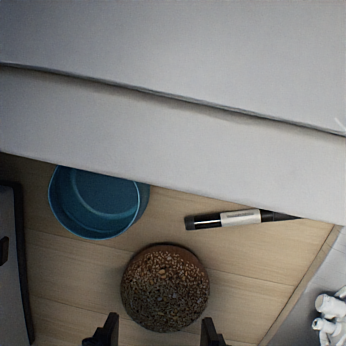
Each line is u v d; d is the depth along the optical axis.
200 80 0.113
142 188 0.268
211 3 0.106
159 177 0.133
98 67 0.114
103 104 0.127
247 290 0.339
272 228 0.319
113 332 0.199
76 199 0.318
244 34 0.108
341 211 0.133
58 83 0.126
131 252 0.335
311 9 0.104
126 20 0.109
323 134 0.126
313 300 0.319
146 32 0.110
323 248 0.315
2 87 0.127
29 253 0.344
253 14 0.106
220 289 0.341
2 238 0.279
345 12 0.103
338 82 0.110
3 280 0.292
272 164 0.129
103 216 0.323
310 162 0.128
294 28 0.106
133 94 0.126
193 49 0.110
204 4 0.106
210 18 0.107
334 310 0.280
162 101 0.126
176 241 0.329
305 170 0.129
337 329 0.289
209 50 0.110
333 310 0.280
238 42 0.109
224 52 0.110
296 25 0.106
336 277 0.311
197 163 0.131
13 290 0.314
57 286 0.353
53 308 0.361
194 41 0.109
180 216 0.321
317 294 0.317
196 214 0.320
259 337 0.355
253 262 0.330
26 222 0.334
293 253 0.325
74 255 0.340
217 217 0.306
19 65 0.125
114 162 0.133
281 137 0.126
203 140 0.128
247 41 0.108
